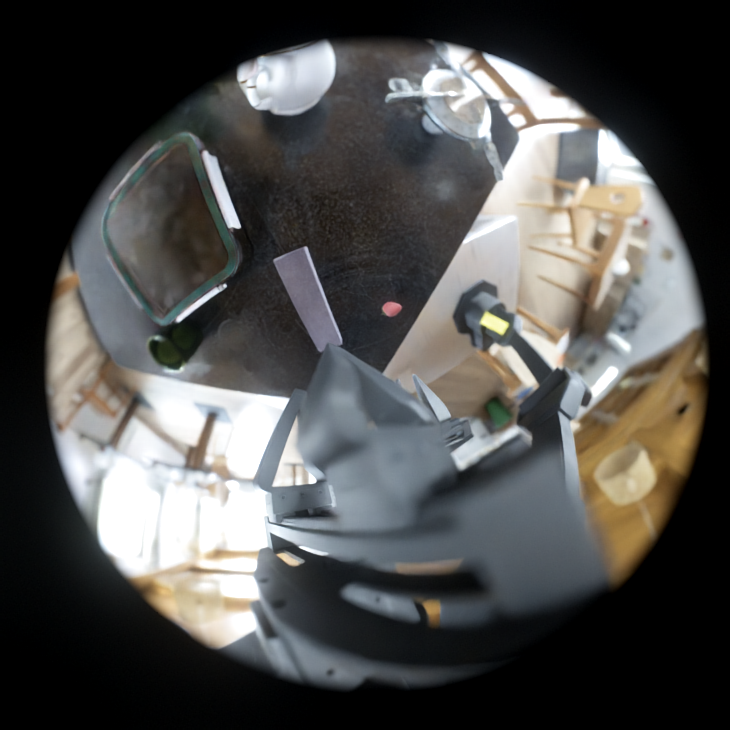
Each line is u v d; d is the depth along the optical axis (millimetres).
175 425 1120
